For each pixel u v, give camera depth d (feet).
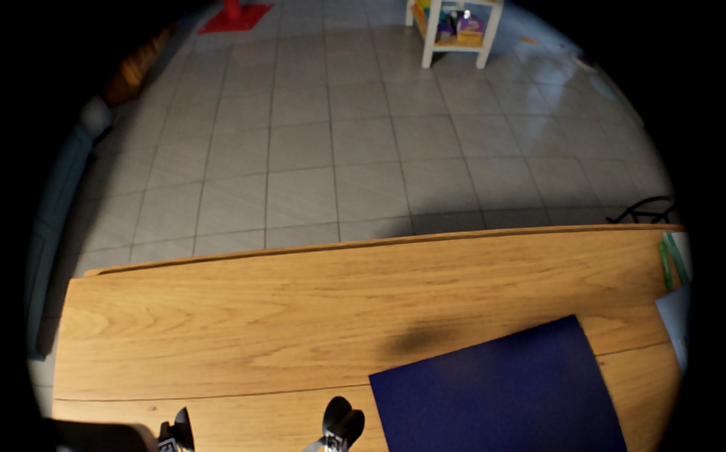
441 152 4.808
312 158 4.789
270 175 4.685
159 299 1.364
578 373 1.214
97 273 1.528
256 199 4.528
